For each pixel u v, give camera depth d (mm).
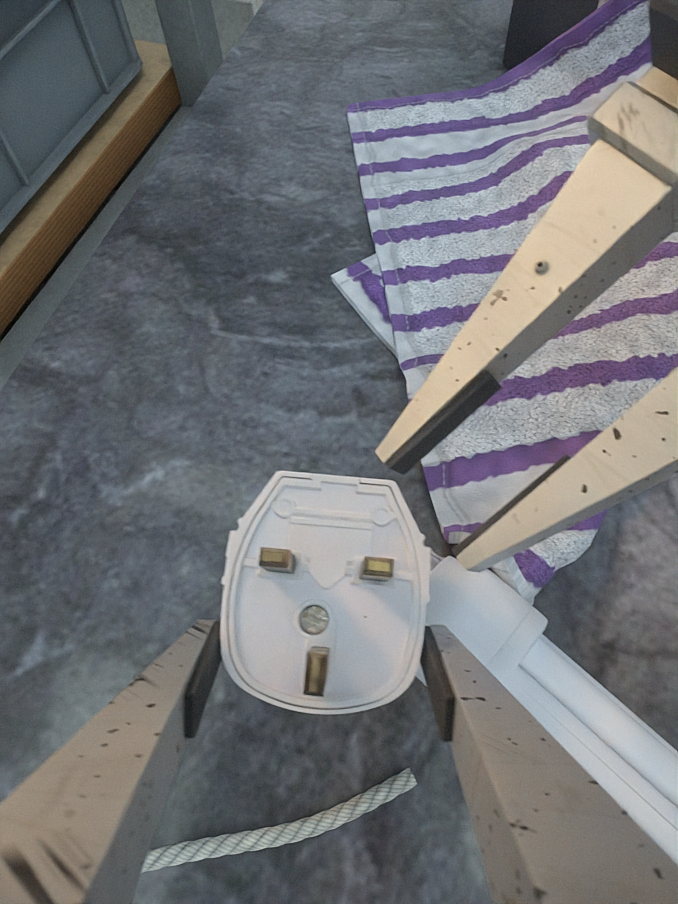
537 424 231
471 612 178
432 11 404
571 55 320
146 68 483
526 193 297
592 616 217
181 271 302
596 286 140
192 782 197
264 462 251
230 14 1488
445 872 183
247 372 272
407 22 399
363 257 302
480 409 234
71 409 266
